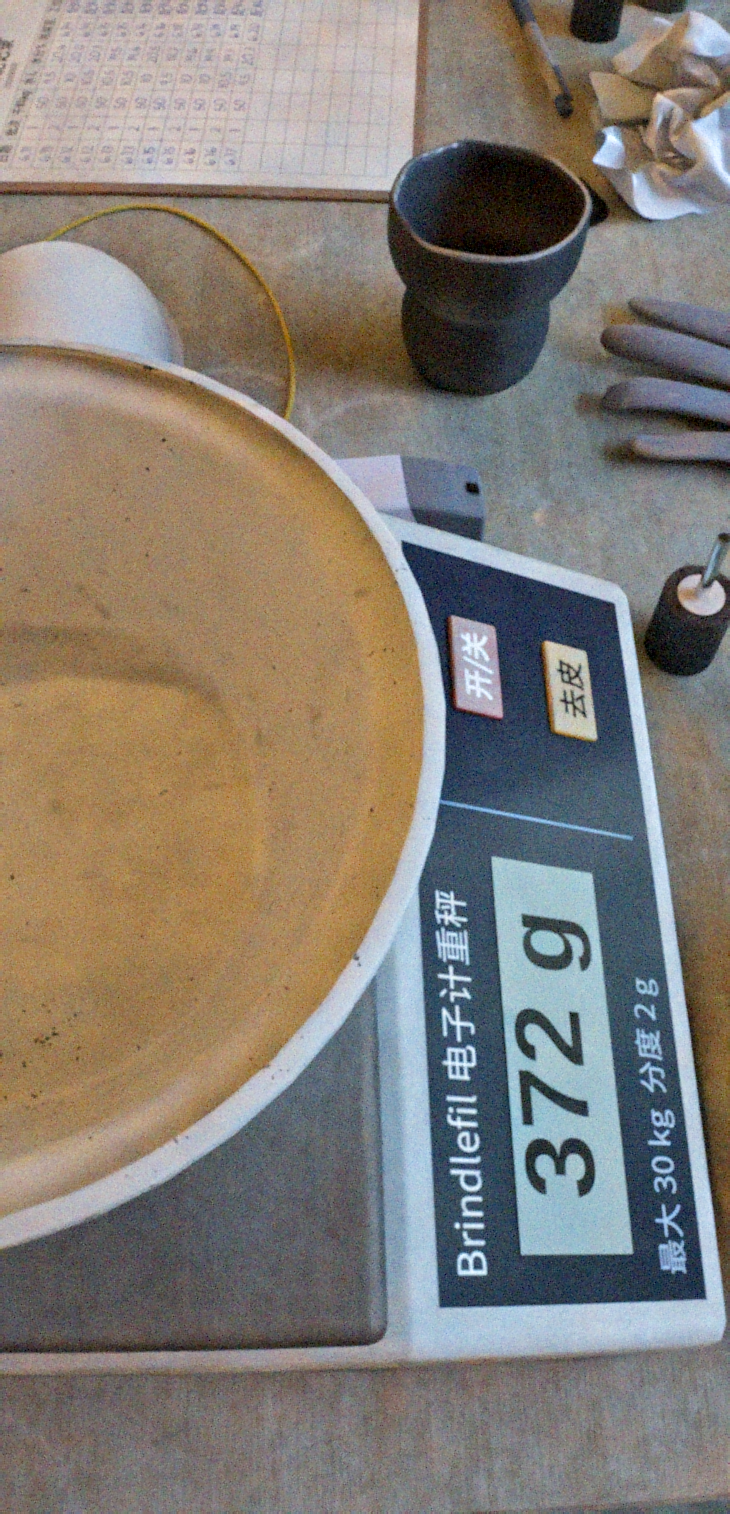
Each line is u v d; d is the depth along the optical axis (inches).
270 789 14.96
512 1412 16.27
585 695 18.88
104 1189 9.95
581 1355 14.65
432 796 11.70
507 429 24.04
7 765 15.19
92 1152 10.31
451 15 30.52
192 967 14.13
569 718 18.51
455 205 23.30
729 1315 16.93
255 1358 13.37
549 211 22.90
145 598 15.63
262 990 11.26
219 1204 13.11
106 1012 13.85
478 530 21.88
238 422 13.93
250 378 24.42
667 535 23.02
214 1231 12.98
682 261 26.48
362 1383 16.38
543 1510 15.75
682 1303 15.30
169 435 14.02
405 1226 14.01
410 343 23.71
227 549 14.45
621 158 27.14
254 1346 12.60
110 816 14.94
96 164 27.10
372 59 29.25
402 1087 14.74
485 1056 15.45
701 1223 15.96
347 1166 13.35
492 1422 16.21
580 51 30.00
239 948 14.14
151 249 26.06
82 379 14.19
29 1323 12.47
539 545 22.79
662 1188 15.88
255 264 25.93
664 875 18.27
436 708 12.12
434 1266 13.95
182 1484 15.70
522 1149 15.11
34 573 15.74
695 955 19.33
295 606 13.86
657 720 21.21
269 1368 13.51
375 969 11.00
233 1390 16.27
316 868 12.55
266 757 15.05
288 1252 12.91
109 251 26.00
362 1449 16.00
